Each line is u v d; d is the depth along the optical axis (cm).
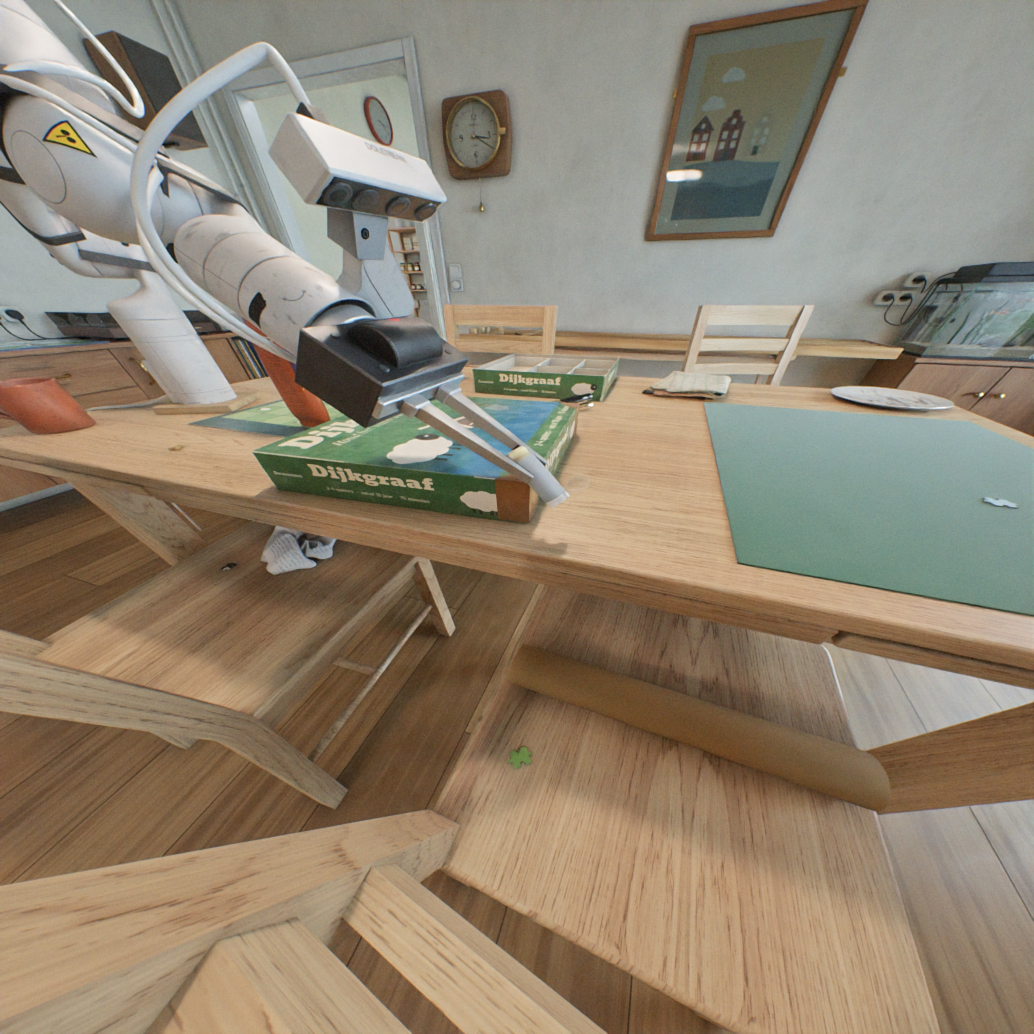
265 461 36.8
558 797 35.7
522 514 33.2
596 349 202.4
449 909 17.7
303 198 16.3
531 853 32.1
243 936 9.4
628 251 176.0
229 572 64.5
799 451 50.2
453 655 92.9
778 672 47.6
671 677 46.9
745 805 35.1
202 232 22.0
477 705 81.5
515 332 208.3
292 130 14.5
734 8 121.5
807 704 43.9
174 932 8.0
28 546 132.6
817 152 137.6
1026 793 41.7
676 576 28.0
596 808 34.9
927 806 52.4
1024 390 143.6
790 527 33.6
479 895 55.7
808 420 62.8
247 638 52.1
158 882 9.3
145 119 154.0
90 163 20.2
